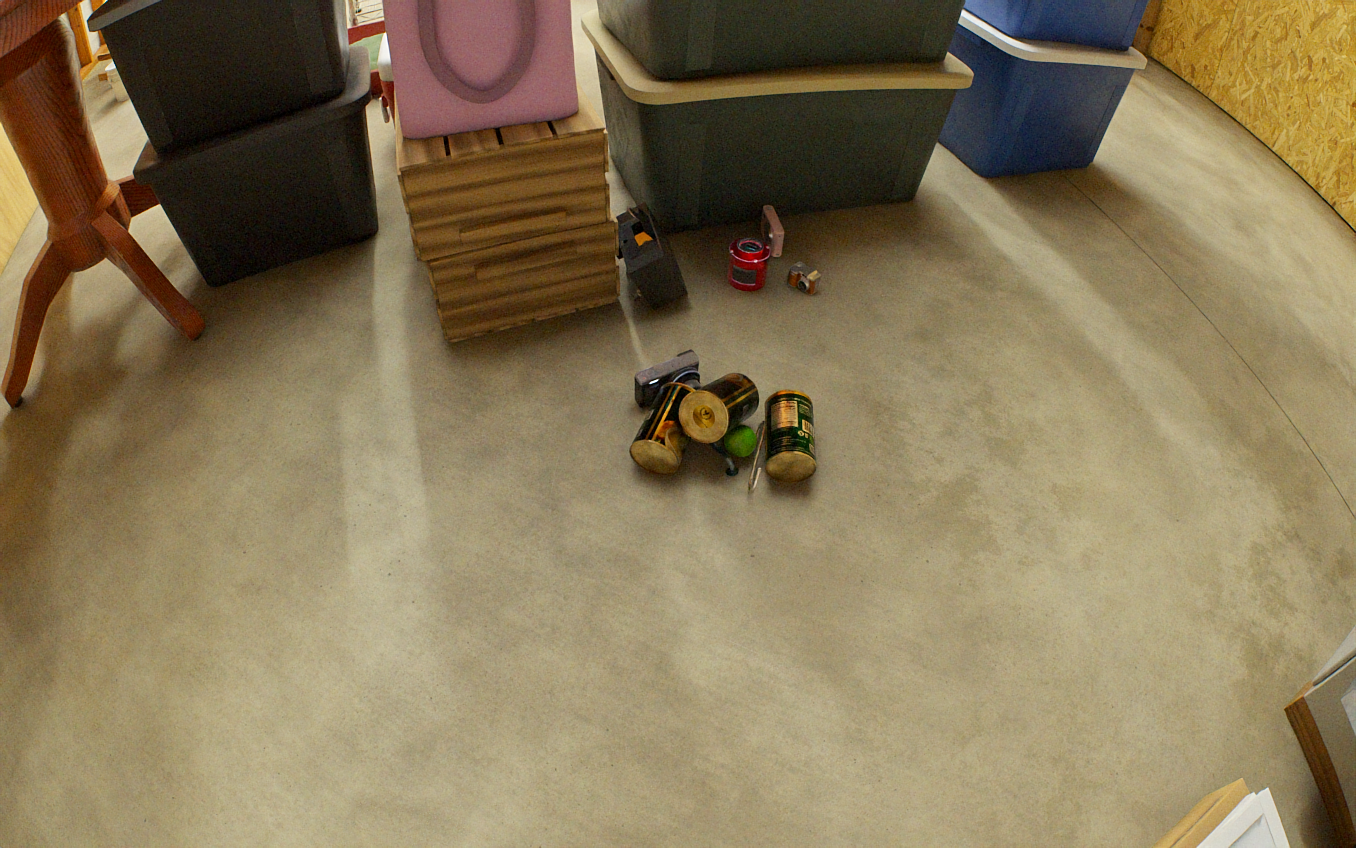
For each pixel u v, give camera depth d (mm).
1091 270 1557
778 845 799
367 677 921
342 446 1173
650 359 1314
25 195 1718
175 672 886
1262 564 1036
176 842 716
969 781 843
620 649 970
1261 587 1005
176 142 1152
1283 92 2129
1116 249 1628
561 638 977
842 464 1177
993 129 1662
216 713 856
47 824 665
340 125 1279
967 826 802
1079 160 1852
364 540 1061
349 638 956
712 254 1512
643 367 1302
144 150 1184
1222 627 963
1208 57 2487
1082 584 1031
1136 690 908
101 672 861
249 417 1208
